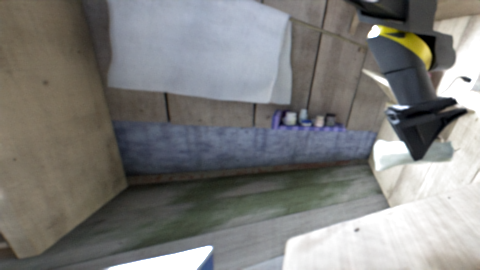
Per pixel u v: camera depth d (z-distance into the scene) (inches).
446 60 9.62
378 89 46.37
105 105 23.90
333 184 44.38
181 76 24.76
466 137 26.10
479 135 24.29
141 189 29.52
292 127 35.41
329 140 46.50
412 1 5.59
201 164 33.85
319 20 32.39
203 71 25.52
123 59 21.47
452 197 14.45
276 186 38.49
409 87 7.72
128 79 22.38
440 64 9.44
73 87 20.28
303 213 34.46
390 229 9.76
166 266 6.99
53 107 18.92
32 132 17.72
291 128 35.40
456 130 27.93
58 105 19.28
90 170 23.44
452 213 12.60
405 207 11.72
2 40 15.11
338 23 34.21
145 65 22.56
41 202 19.25
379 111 50.27
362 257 7.93
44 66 17.77
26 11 16.10
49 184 19.65
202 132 31.55
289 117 34.84
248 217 30.58
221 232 27.26
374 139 55.06
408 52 7.22
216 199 31.80
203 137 31.98
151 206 27.65
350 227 9.13
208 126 31.58
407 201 36.36
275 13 26.75
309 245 7.72
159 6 20.80
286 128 34.88
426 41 8.49
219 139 33.42
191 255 7.52
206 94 26.83
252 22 25.86
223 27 24.33
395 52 6.97
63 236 21.74
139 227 24.79
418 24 6.29
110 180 26.29
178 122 28.98
